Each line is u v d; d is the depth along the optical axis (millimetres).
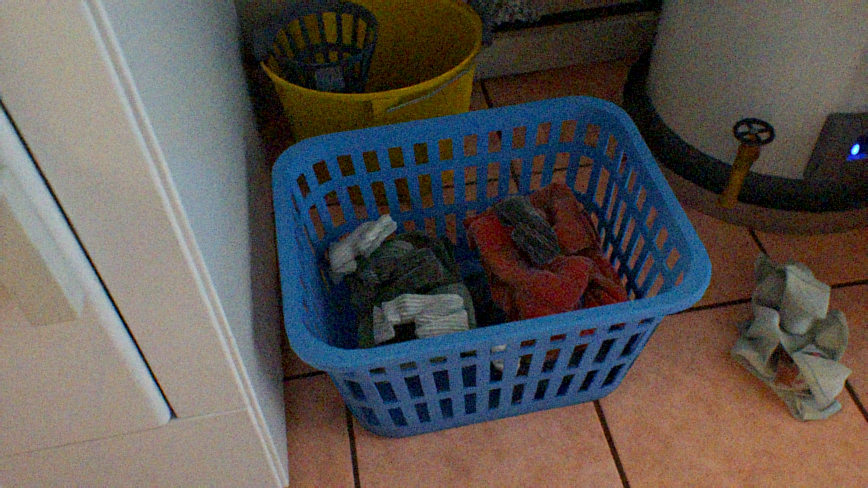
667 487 1054
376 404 1008
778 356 1163
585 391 1101
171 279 715
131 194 637
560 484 1061
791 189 1305
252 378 877
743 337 1194
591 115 1155
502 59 1611
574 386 1078
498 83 1626
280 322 1252
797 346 1174
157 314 746
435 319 1043
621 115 1129
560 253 1101
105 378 782
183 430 893
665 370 1169
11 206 577
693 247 965
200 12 934
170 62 712
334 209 1410
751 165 1251
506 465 1081
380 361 879
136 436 885
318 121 1262
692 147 1350
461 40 1372
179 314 751
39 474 905
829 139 1195
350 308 1261
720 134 1292
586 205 1239
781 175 1289
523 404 1095
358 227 1161
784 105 1199
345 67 1227
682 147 1368
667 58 1330
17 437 826
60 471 908
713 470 1067
